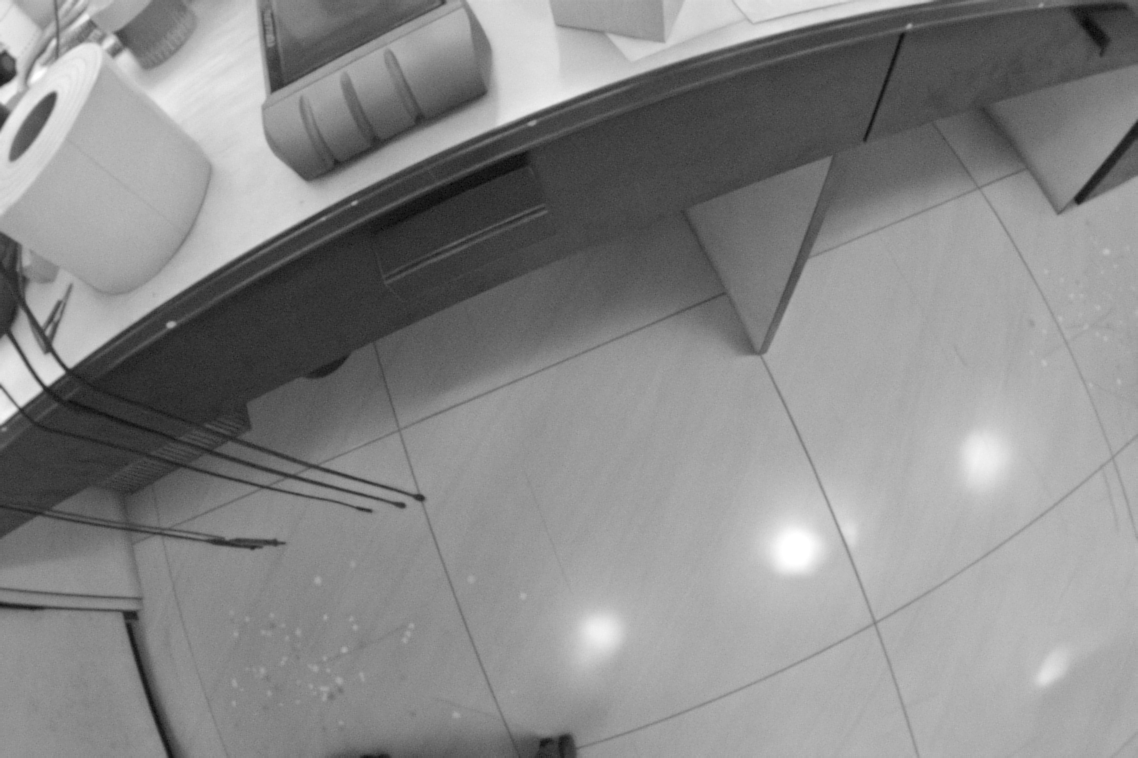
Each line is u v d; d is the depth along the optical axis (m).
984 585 0.835
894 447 0.931
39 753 0.585
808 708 0.838
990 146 1.046
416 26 0.275
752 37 0.289
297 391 1.128
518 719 0.905
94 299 0.316
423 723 0.923
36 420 0.328
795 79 0.338
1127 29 0.307
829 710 0.830
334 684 0.962
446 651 0.955
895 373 0.963
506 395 1.061
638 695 0.890
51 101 0.233
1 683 0.588
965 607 0.832
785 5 0.291
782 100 0.355
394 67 0.272
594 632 0.930
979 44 0.343
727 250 0.931
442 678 0.943
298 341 0.411
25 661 0.669
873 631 0.855
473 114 0.299
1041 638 0.780
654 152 0.367
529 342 1.080
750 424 0.983
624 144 0.350
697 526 0.953
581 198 0.387
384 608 0.990
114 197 0.252
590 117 0.309
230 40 0.364
